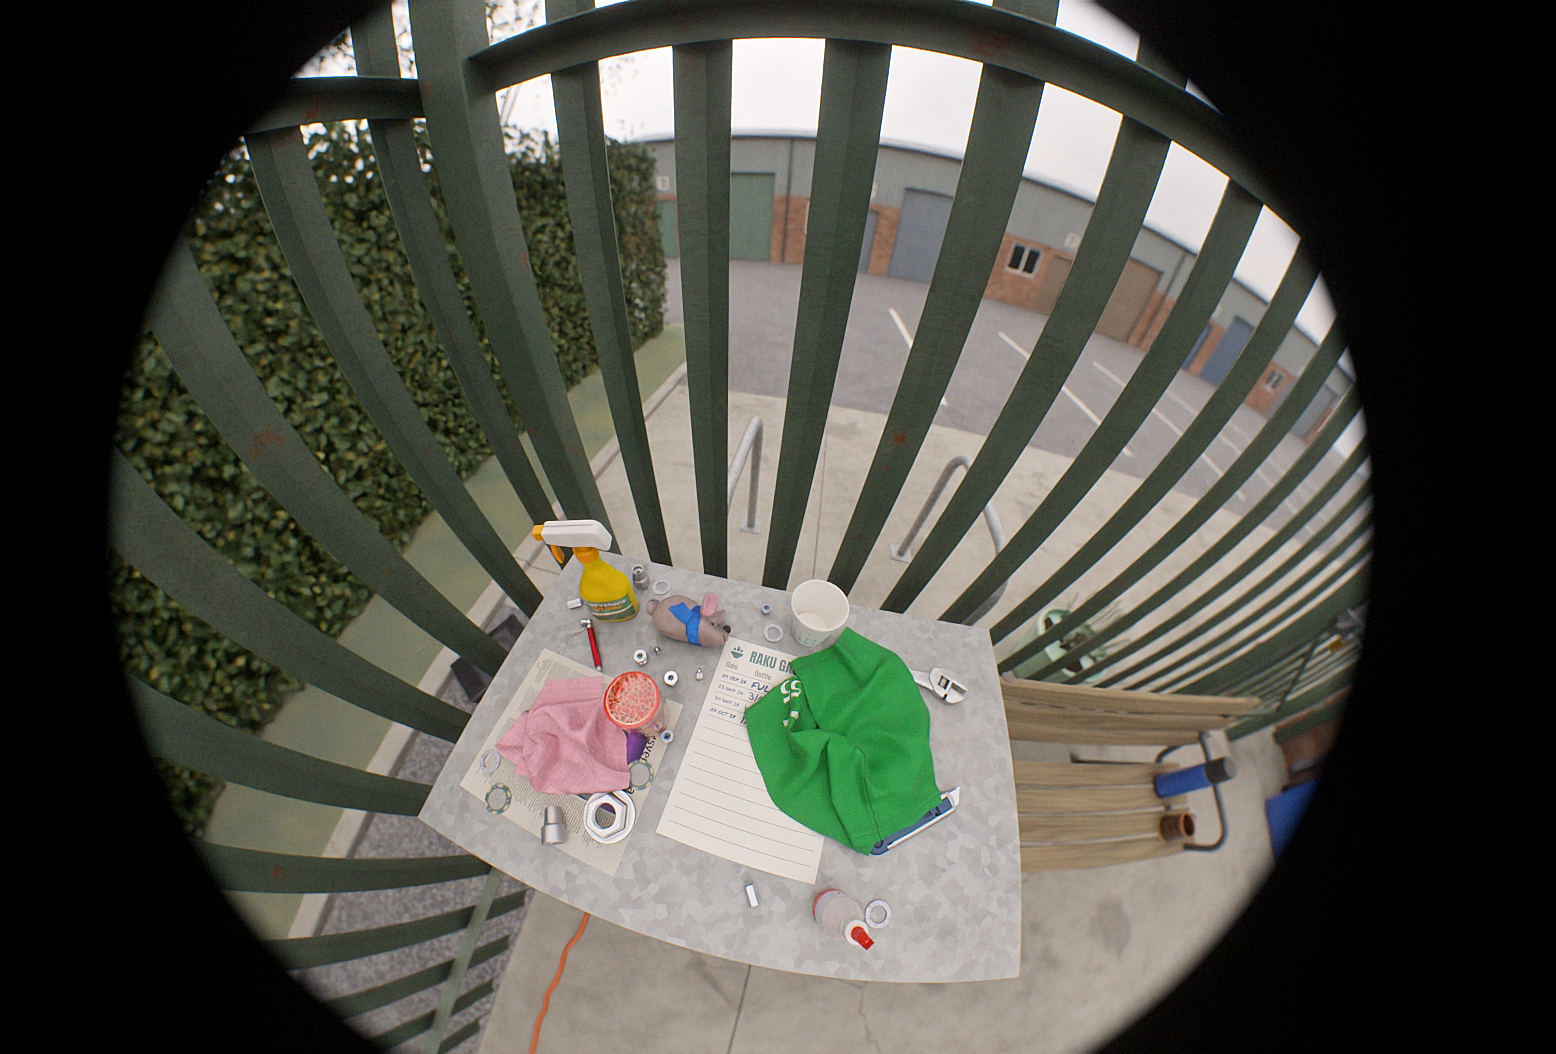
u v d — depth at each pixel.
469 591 1.582
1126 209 0.211
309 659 0.295
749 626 0.570
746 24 0.183
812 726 0.457
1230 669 0.627
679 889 0.319
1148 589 1.694
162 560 0.131
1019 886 0.296
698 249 0.374
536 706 0.447
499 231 0.338
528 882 0.305
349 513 0.338
